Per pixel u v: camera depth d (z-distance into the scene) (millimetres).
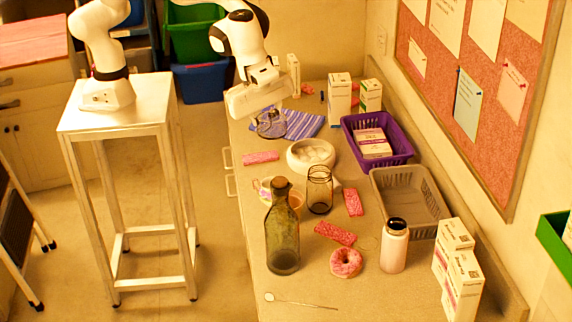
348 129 2006
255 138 2040
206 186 3336
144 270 2831
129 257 2907
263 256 1583
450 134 1602
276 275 1525
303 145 1959
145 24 3726
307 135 2021
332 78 1994
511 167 1283
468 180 1549
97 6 1991
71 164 2181
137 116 2134
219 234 3013
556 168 1123
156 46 4438
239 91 1625
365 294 1460
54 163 3302
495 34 1274
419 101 1850
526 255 1281
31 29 3290
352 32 2365
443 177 1675
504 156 1310
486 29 1312
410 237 1584
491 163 1379
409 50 1847
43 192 3358
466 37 1427
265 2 2239
